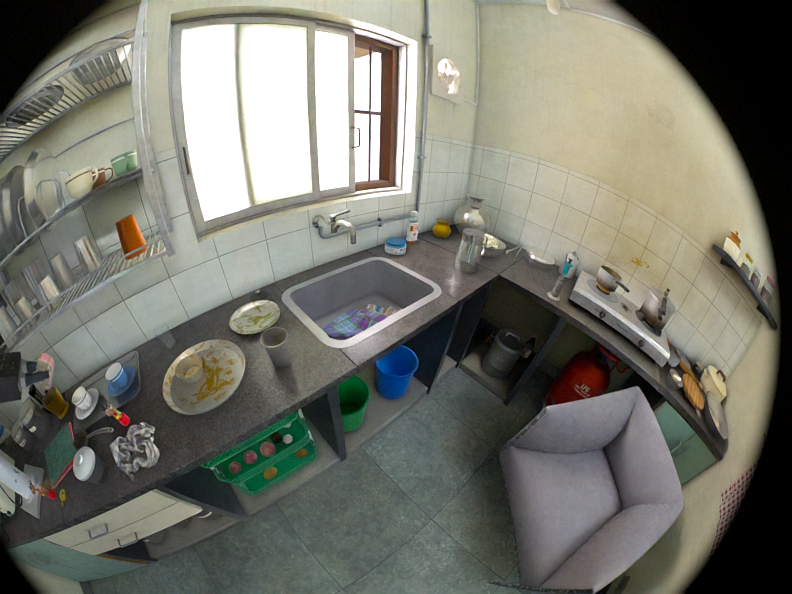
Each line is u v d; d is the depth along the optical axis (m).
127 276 0.597
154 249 0.626
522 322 1.676
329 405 0.783
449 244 1.364
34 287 0.280
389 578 0.753
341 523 0.971
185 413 0.529
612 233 0.876
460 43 0.712
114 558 0.383
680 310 0.612
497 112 1.036
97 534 0.296
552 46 0.440
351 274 1.134
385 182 1.246
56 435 0.374
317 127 0.824
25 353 0.334
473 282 1.042
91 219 0.413
